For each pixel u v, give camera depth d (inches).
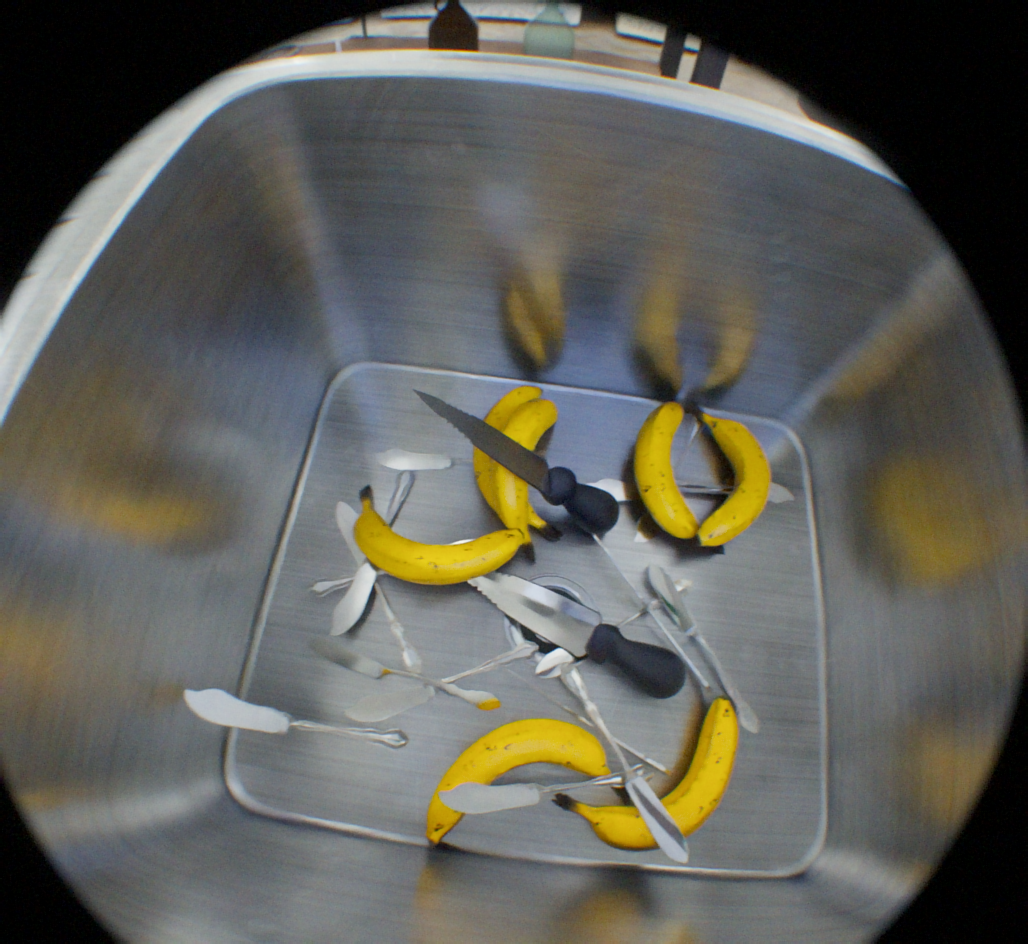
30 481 7.50
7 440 6.86
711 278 14.43
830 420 18.00
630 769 14.50
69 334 7.78
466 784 14.00
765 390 18.59
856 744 14.42
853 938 9.20
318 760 15.24
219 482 13.46
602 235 13.72
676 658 15.21
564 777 15.34
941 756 11.03
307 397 18.18
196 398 11.91
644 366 18.53
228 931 7.57
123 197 8.38
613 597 17.36
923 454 13.37
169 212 9.57
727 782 14.42
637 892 12.63
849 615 15.88
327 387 19.72
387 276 16.16
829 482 17.95
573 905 11.38
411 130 11.47
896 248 11.87
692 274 14.43
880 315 14.12
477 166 12.26
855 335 15.16
